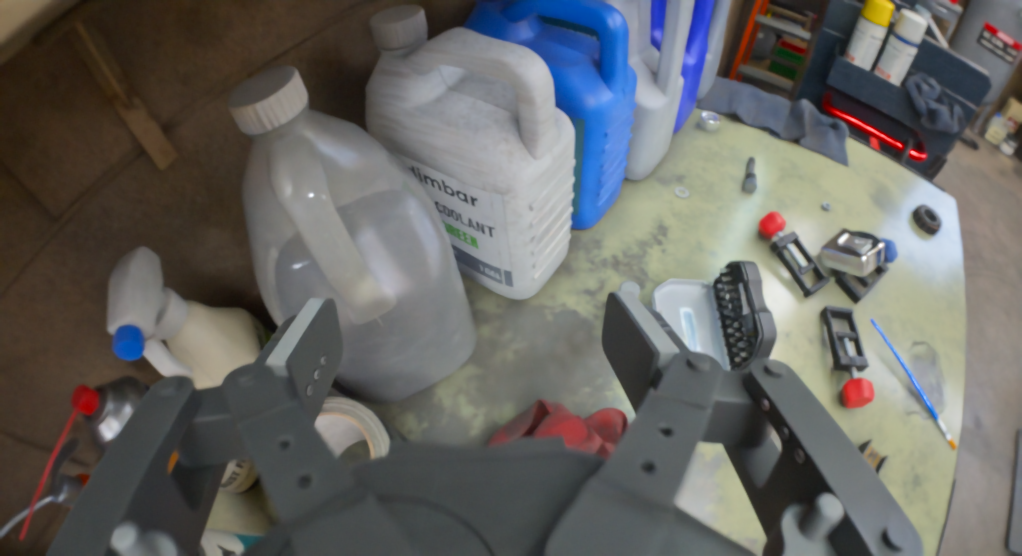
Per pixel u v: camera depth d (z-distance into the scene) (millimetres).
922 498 258
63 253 216
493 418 376
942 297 386
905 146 668
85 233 228
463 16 459
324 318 111
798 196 509
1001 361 1076
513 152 305
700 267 455
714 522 297
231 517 321
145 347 204
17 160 161
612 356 123
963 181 1748
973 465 883
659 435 60
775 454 81
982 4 1467
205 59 256
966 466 892
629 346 109
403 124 334
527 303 447
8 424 192
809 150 567
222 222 341
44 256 202
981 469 861
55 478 190
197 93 265
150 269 229
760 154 564
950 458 271
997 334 1153
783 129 595
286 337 95
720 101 649
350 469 61
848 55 654
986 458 876
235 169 328
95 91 194
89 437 275
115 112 214
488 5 369
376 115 350
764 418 80
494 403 385
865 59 624
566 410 336
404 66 317
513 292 435
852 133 816
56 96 170
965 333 349
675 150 577
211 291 360
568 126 335
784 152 565
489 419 376
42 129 170
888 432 309
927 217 464
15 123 150
